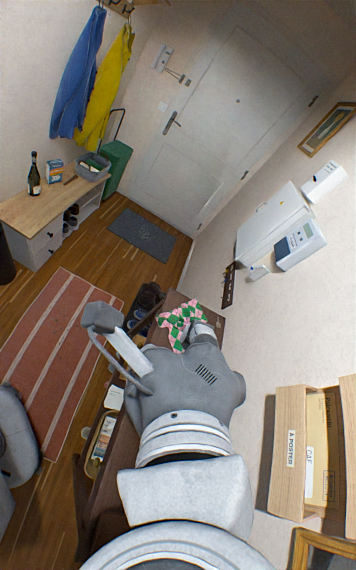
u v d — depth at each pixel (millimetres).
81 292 1348
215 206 2007
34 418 789
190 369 131
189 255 2147
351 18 524
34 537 420
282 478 240
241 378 145
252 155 1530
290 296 589
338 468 212
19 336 964
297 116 1188
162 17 833
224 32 862
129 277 1654
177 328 674
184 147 1613
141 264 1795
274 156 1407
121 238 1817
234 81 1119
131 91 1303
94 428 786
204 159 1661
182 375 125
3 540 333
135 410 130
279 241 699
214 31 873
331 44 733
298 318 515
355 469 165
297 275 607
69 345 1121
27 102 623
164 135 1560
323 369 368
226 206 1909
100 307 115
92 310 115
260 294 737
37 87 609
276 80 1038
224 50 961
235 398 121
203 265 1558
